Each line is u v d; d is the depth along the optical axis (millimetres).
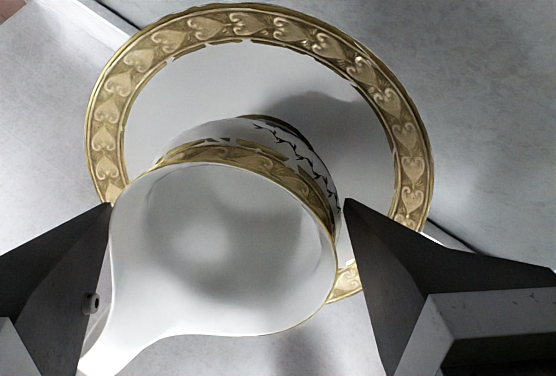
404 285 92
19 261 89
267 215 182
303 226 169
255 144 119
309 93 149
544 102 185
